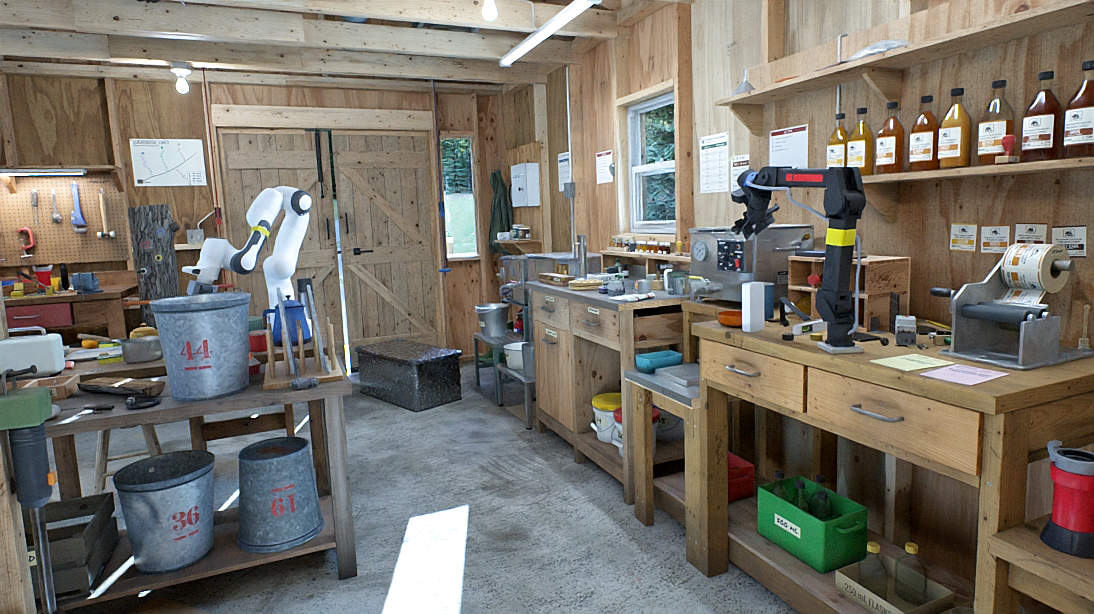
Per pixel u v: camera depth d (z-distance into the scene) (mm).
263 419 3213
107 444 3018
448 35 3784
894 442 1389
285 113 4747
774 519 2044
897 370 1374
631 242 3477
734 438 2735
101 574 2018
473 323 5612
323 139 4966
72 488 2802
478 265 5577
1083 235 1550
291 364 2140
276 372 2257
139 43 3645
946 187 1859
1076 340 1583
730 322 1928
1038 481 1786
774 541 2053
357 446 3514
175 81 4490
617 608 1985
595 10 3485
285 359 2187
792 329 1877
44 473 939
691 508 2183
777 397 1718
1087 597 1055
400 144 5211
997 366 1376
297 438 2327
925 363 1417
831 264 1556
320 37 3499
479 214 5446
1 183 4101
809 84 2152
